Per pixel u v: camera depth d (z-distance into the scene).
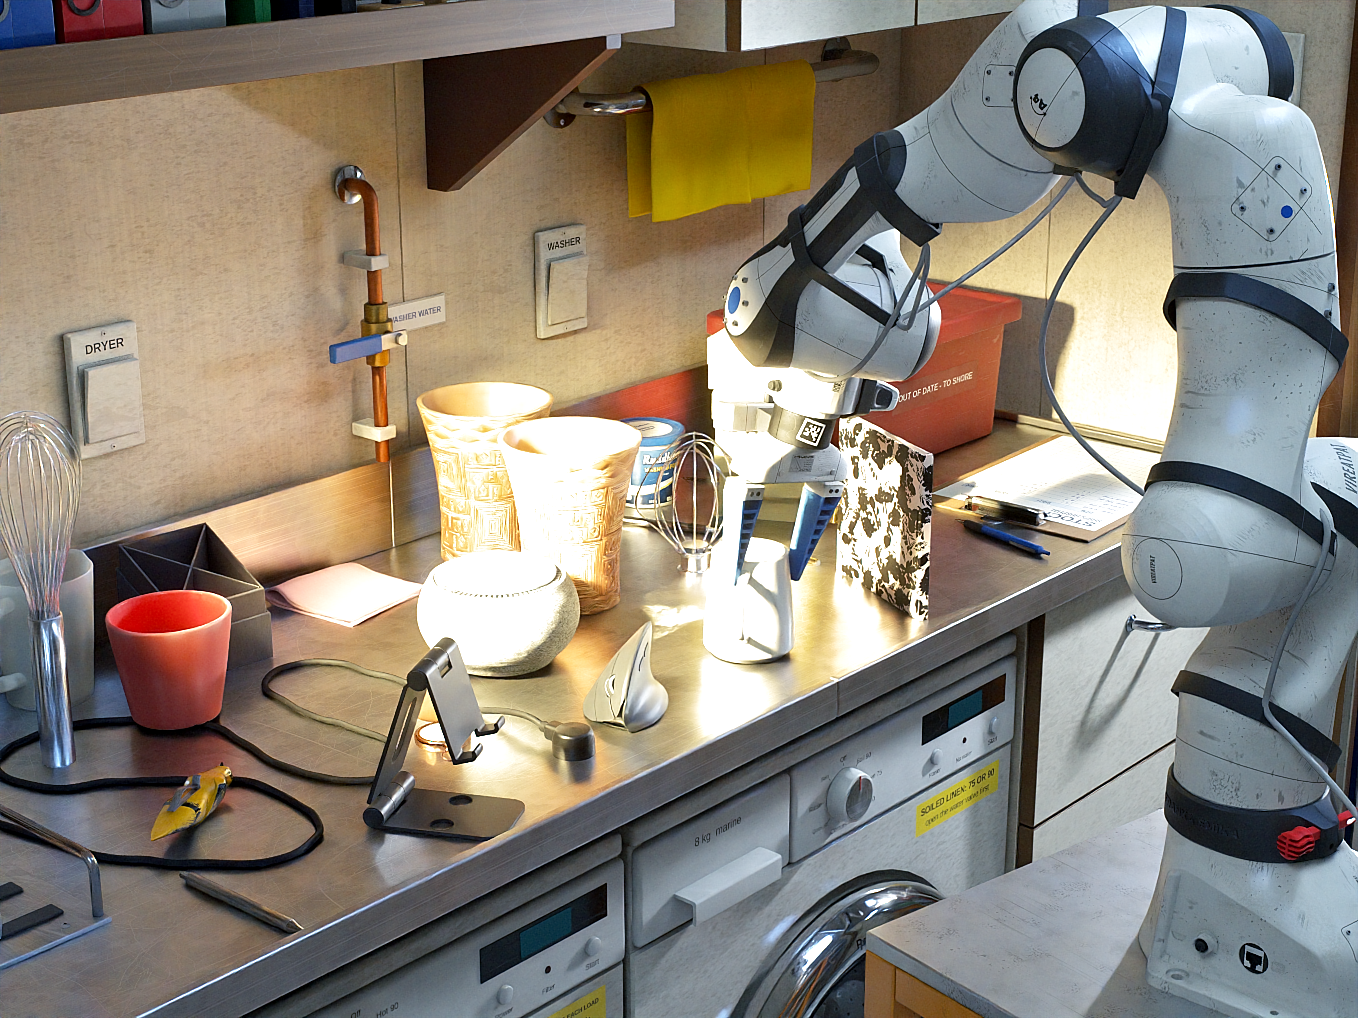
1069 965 1.670
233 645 2.067
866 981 1.732
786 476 2.018
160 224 2.108
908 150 1.733
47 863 1.709
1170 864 1.643
